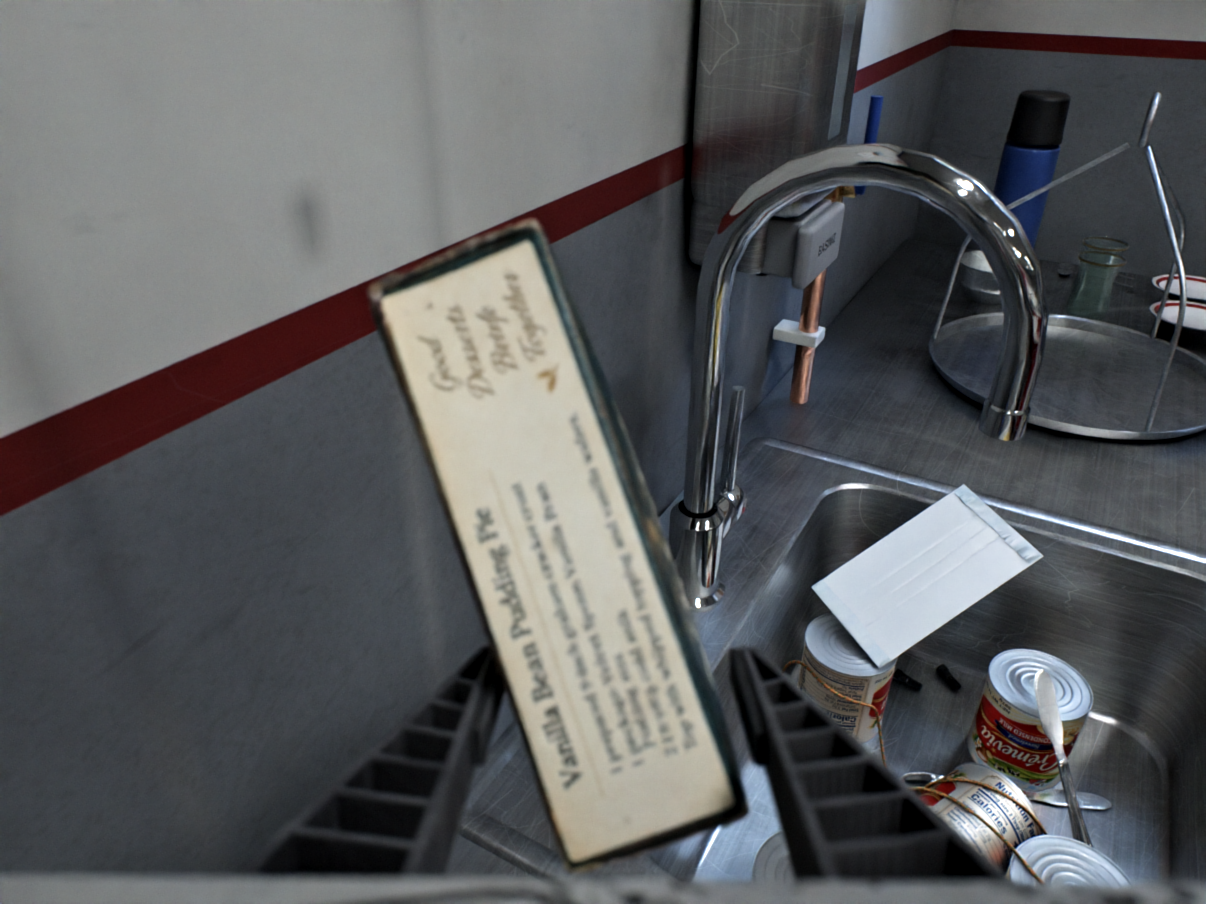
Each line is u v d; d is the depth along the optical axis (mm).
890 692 840
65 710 317
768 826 713
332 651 442
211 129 308
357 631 456
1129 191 1409
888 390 1018
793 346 1070
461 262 157
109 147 278
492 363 154
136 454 315
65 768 323
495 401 153
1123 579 756
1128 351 1106
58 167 266
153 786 363
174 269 310
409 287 158
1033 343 479
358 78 360
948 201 467
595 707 147
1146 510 809
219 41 302
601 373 167
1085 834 665
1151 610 755
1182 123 1336
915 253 1453
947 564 779
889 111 1190
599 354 617
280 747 426
